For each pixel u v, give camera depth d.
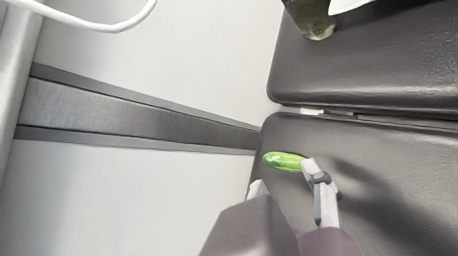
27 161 0.174
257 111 0.429
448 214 0.125
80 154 0.202
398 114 0.177
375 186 0.157
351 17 0.184
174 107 0.272
